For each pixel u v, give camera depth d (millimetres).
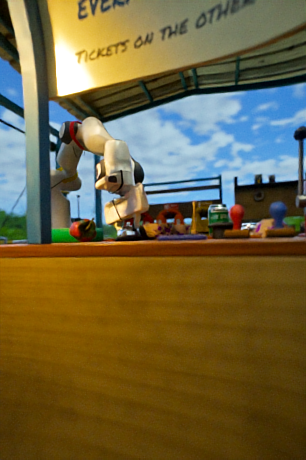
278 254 418
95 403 517
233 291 439
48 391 552
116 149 817
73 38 596
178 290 468
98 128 1024
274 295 419
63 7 602
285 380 414
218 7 499
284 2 467
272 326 420
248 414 430
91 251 525
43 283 560
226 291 442
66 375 539
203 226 3173
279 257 418
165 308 475
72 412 533
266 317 422
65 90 602
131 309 496
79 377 529
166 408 472
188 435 460
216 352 446
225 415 441
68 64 600
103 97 3550
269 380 420
